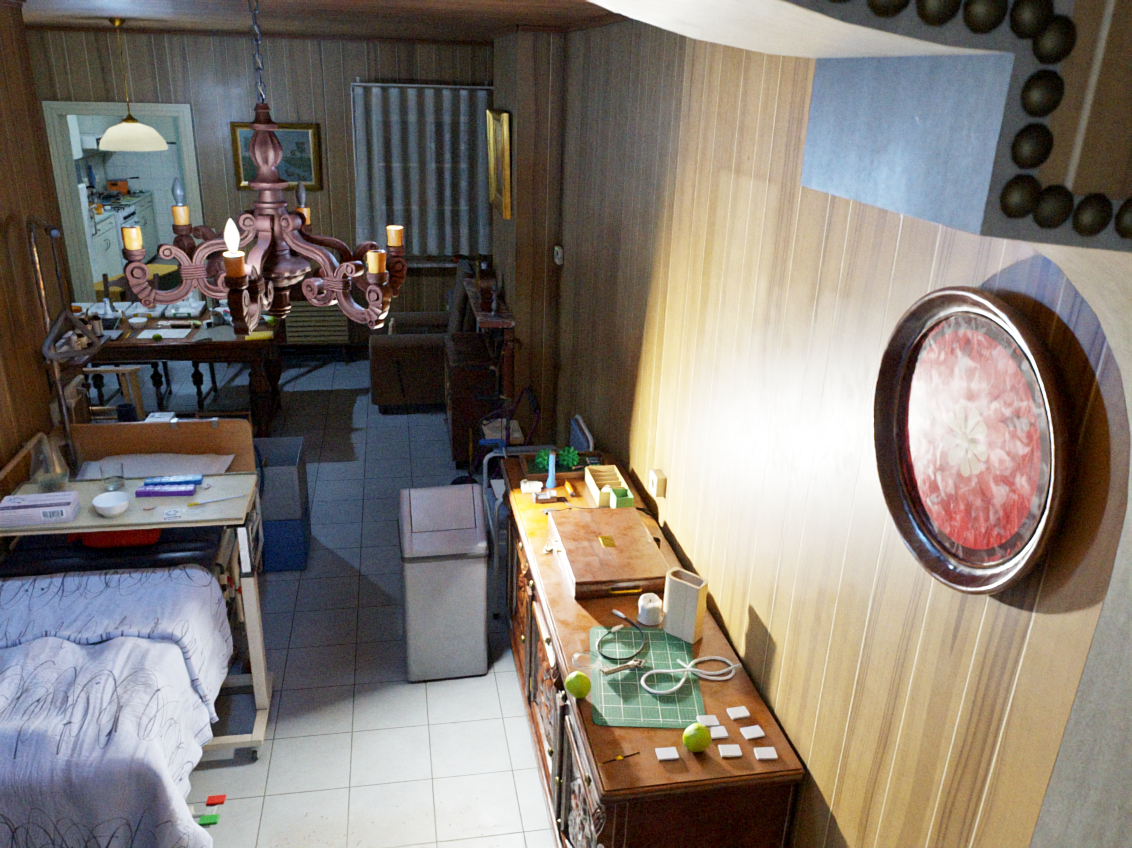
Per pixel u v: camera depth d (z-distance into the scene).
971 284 1.508
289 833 3.081
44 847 2.385
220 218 7.710
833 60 0.608
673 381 3.157
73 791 2.345
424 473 5.881
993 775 1.498
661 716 2.352
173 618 2.965
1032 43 0.431
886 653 1.821
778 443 2.303
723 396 2.679
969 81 0.467
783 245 2.228
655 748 2.241
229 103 7.390
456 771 3.382
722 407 2.691
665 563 2.967
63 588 3.120
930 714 1.674
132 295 6.819
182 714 2.782
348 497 5.516
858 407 1.895
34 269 3.727
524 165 5.042
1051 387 1.265
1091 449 1.259
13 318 3.784
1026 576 1.384
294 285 7.603
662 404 3.299
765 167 2.316
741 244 2.495
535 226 5.182
